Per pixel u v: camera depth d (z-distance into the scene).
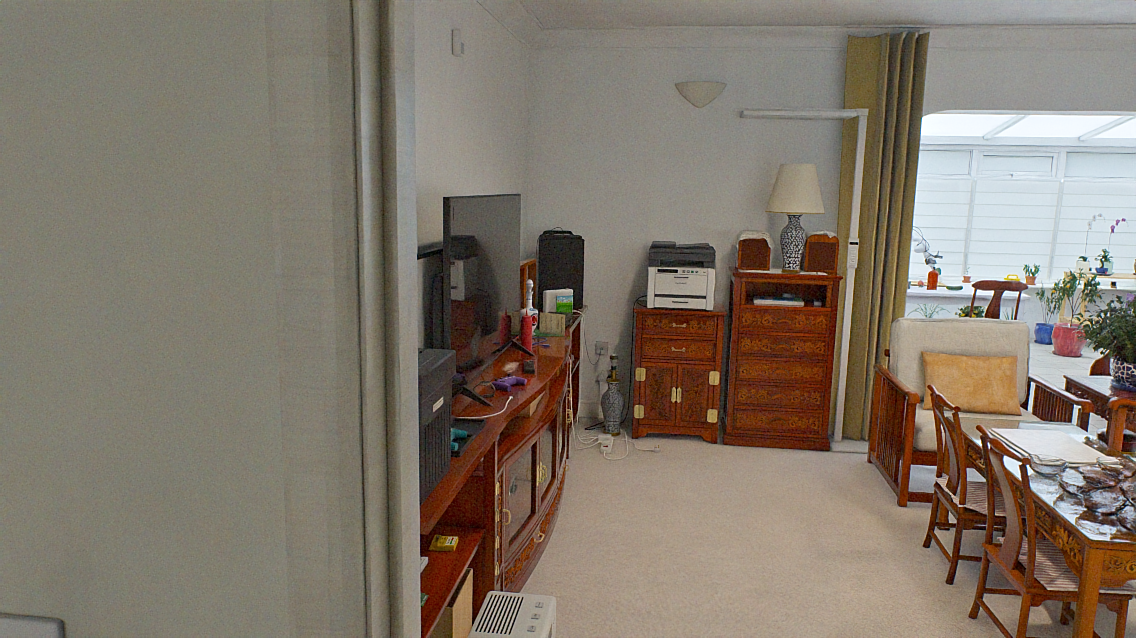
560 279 5.035
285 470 0.595
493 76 4.260
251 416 0.608
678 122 5.170
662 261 5.233
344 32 0.543
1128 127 8.244
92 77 0.581
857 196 4.812
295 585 0.608
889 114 4.805
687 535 3.705
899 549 3.608
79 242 0.603
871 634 2.911
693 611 3.042
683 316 4.934
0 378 0.631
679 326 4.953
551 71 5.221
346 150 0.556
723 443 5.016
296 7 0.536
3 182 0.603
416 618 0.738
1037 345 8.561
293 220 0.561
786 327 4.870
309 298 0.569
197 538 0.631
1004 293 7.166
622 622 2.955
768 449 4.952
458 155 3.640
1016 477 3.002
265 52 0.561
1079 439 3.489
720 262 5.280
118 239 0.599
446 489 2.083
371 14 0.570
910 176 4.837
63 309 0.614
